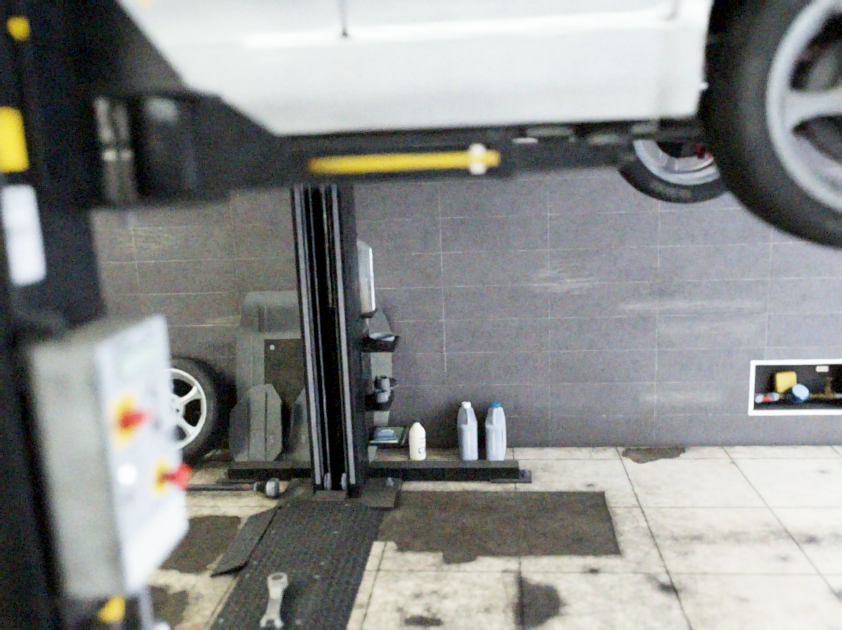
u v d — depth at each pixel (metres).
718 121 1.545
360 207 4.315
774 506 3.665
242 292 4.479
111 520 1.164
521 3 1.488
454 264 4.336
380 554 3.374
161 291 4.521
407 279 4.377
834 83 1.546
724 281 4.224
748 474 4.031
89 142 1.291
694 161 4.107
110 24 1.250
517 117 1.571
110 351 1.143
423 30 1.514
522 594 3.024
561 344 4.377
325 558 3.231
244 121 1.341
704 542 3.361
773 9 1.435
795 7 1.431
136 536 1.211
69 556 1.184
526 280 4.319
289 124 1.610
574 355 4.384
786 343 4.265
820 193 1.499
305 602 2.915
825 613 2.821
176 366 4.378
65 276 1.272
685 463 4.203
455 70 1.527
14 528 1.165
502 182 4.218
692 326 4.291
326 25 1.529
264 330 4.509
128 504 1.178
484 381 4.462
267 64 1.554
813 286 4.188
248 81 1.567
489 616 2.889
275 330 4.503
